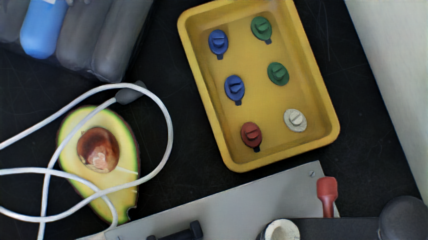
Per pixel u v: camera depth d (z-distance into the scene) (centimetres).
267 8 92.3
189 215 75.9
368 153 89.4
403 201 64.0
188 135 89.6
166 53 91.5
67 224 87.5
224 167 88.9
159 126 89.8
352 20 92.5
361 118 90.2
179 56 91.5
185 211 76.0
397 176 88.9
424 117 80.3
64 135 85.5
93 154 83.9
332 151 89.4
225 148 86.9
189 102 90.4
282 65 90.7
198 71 88.6
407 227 63.6
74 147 85.5
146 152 89.2
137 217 87.7
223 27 91.8
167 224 75.7
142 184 88.5
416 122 82.9
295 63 90.9
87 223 87.5
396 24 79.7
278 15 92.0
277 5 92.0
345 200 88.3
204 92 88.2
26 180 88.4
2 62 91.1
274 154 86.8
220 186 88.5
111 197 85.3
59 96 90.4
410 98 82.4
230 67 90.9
